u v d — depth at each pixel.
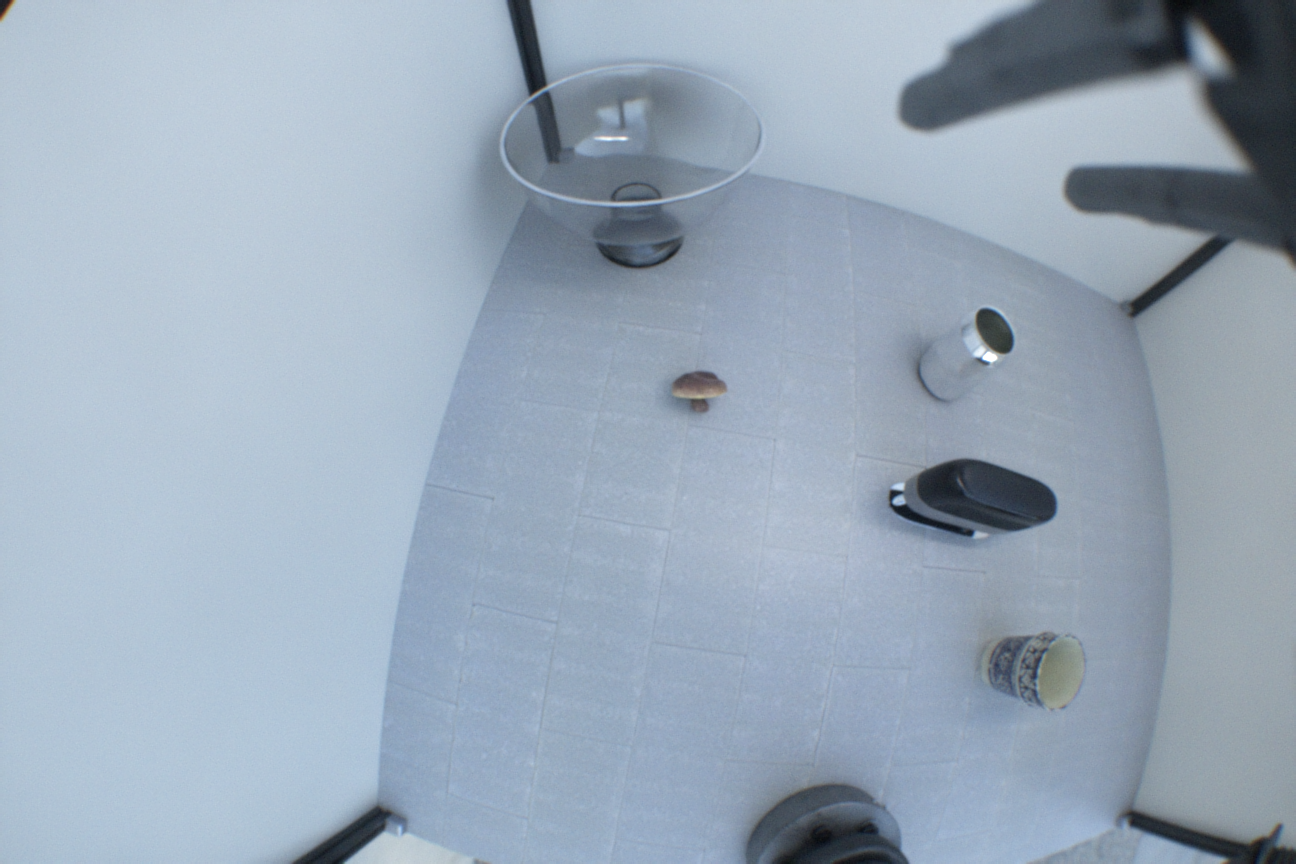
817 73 0.377
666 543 0.418
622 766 0.359
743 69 0.394
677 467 0.437
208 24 0.075
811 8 0.300
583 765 0.359
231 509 0.192
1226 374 0.300
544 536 0.420
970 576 0.402
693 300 0.489
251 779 0.179
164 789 0.104
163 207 0.107
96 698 0.079
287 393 0.231
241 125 0.132
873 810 0.300
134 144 0.075
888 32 0.299
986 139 0.377
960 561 0.407
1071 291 0.512
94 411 0.095
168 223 0.113
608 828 0.340
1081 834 0.287
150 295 0.116
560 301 0.491
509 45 0.358
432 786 0.346
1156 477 0.426
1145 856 0.726
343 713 0.301
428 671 0.381
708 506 0.427
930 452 0.440
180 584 0.151
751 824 0.339
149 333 0.121
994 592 0.396
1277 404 0.201
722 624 0.397
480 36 0.304
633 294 0.492
